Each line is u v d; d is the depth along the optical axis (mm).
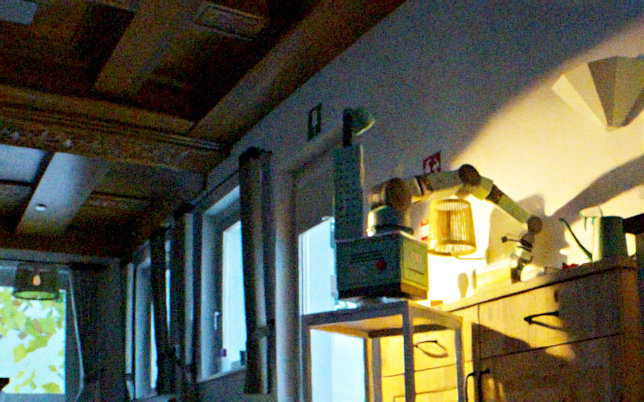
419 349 2913
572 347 2353
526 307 2500
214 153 5374
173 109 4971
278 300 4793
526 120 3153
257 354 4750
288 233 4881
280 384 4754
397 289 2446
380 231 2507
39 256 6827
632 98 2732
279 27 4153
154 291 6334
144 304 7241
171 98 4963
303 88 4621
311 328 2451
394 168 3836
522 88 3175
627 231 1913
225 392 5369
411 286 2513
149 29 3951
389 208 2517
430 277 3595
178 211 5836
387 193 2514
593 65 2644
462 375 2672
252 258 4781
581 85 2717
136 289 7190
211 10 3888
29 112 4350
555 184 3025
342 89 4261
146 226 6902
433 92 3623
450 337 2779
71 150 4939
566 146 2987
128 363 7052
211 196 5702
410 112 3756
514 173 3197
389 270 2450
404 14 3835
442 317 2548
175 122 4969
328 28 4008
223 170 5540
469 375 2653
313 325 2407
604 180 2846
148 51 4183
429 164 3622
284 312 4817
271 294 4834
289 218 4894
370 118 2576
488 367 2627
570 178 2968
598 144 2870
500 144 3264
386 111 3915
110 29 4148
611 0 2837
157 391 6262
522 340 2510
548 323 2428
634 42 2755
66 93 4372
